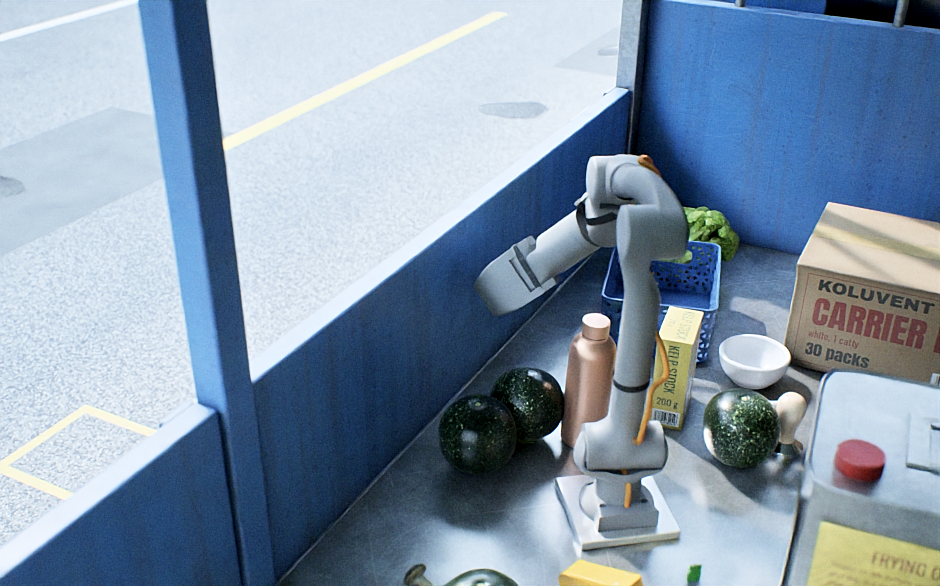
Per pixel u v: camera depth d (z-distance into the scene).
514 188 1.736
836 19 1.976
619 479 1.415
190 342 1.121
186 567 1.160
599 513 1.418
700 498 1.511
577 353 1.525
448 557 1.397
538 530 1.446
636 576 1.278
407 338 1.514
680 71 2.153
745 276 2.120
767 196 2.184
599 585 1.288
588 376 1.531
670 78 2.169
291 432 1.290
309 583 1.351
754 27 2.044
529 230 1.842
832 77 2.017
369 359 1.426
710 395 1.743
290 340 1.271
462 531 1.442
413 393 1.577
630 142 2.224
